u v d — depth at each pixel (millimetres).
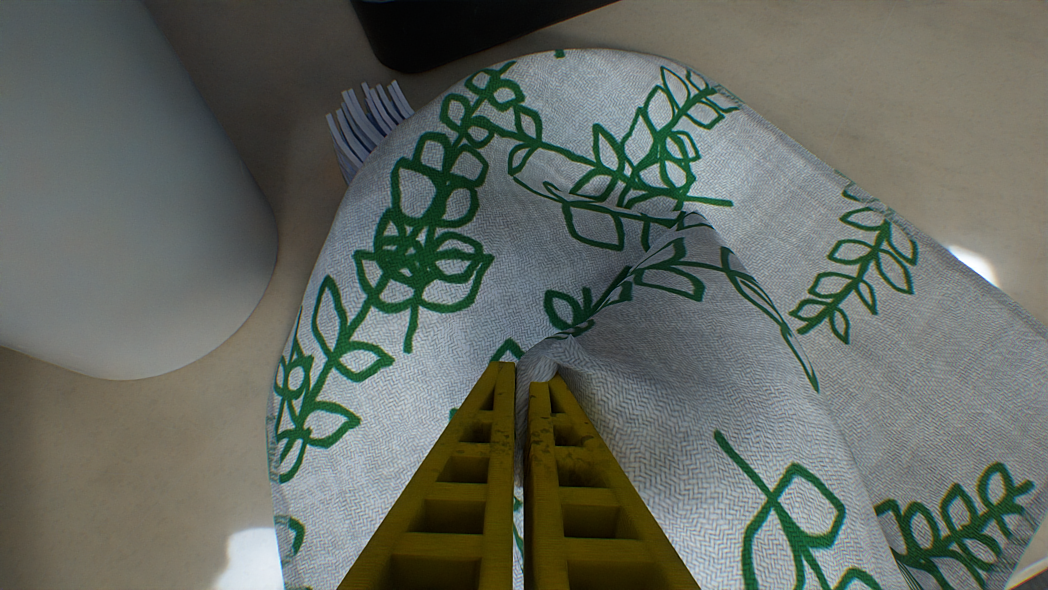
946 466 178
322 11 252
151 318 166
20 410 191
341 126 198
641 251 194
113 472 184
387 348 173
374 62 241
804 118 227
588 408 108
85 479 183
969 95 229
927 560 164
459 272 175
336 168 223
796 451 123
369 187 176
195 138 155
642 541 70
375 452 173
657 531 71
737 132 218
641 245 195
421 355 174
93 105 121
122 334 164
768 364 134
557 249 185
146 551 175
